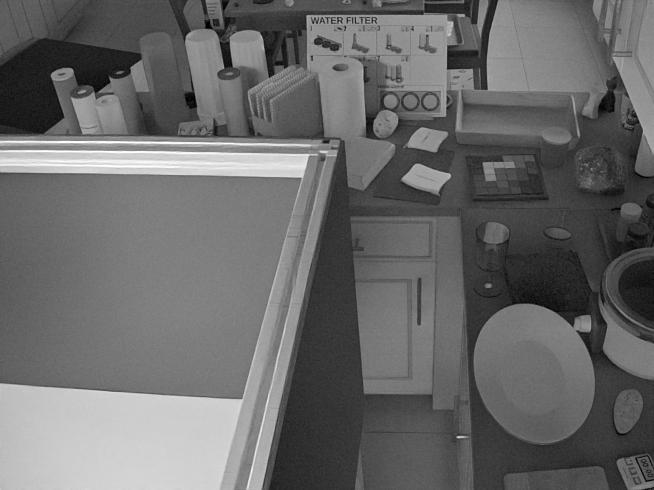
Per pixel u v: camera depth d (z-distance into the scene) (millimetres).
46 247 1232
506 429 1396
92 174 1122
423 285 2146
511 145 2152
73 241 1219
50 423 1434
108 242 1216
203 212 1161
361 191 2003
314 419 873
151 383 1468
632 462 1347
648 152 1989
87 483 1334
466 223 1900
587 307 1581
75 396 1485
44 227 1201
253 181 1115
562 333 1588
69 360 1437
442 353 2364
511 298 1688
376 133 2169
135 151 1041
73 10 4744
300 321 796
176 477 1348
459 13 4566
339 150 1036
